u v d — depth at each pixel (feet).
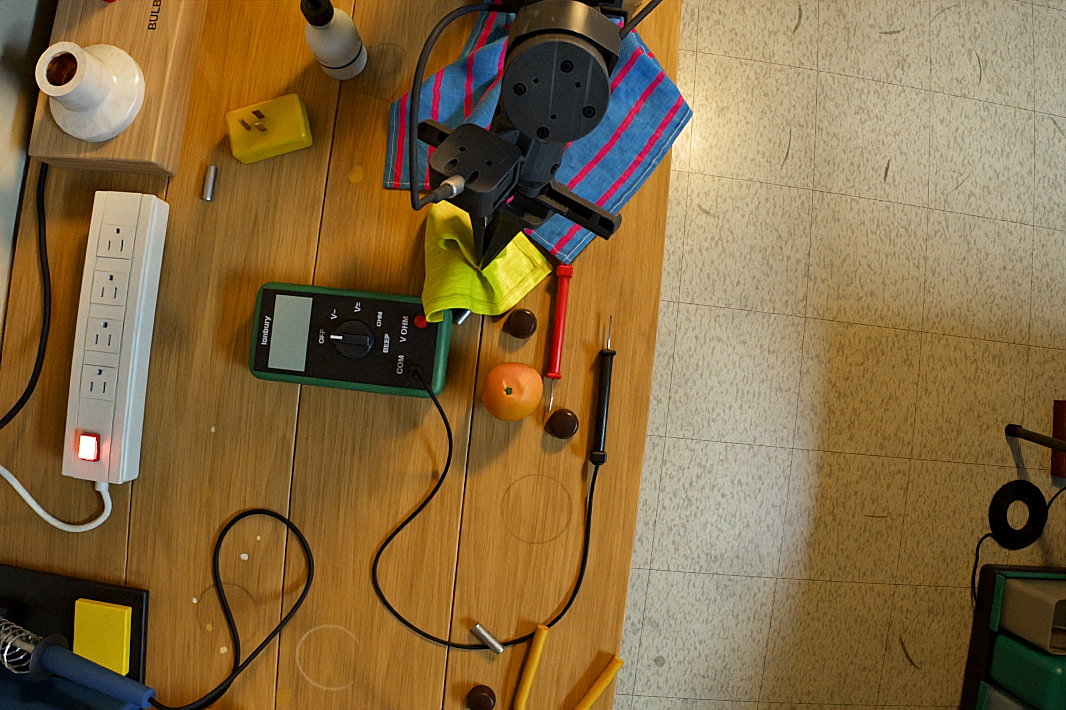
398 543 1.888
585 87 1.181
